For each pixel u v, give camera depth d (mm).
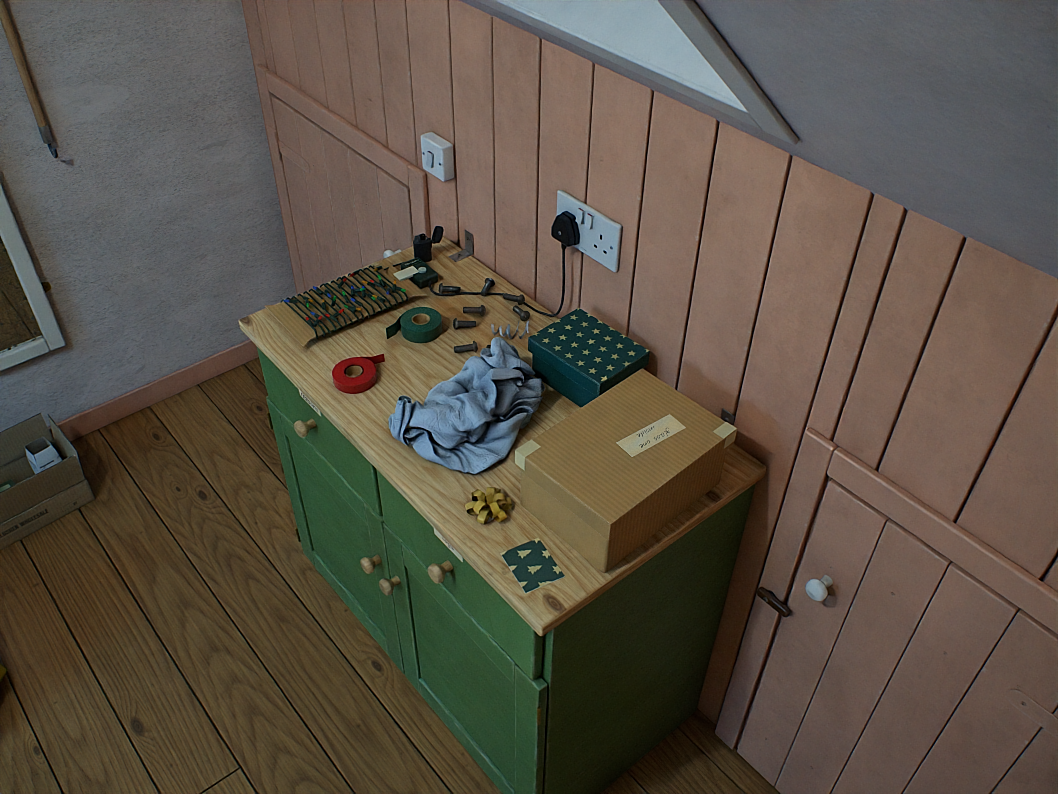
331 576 2063
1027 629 1181
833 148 1022
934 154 834
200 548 2287
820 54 769
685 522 1368
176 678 2021
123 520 2350
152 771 1865
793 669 1620
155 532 2323
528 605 1256
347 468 1628
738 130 1217
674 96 1262
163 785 1843
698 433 1341
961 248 1048
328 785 1848
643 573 1388
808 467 1369
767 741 1789
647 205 1418
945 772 1423
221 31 2234
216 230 2516
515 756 1595
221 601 2172
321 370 1613
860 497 1313
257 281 2694
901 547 1292
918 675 1377
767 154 1197
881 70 721
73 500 2352
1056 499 1083
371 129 1995
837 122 921
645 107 1330
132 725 1938
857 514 1332
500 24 1503
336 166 2176
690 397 1540
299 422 1643
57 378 2439
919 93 718
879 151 928
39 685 2003
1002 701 1267
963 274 1052
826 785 1696
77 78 2077
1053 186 730
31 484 2232
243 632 2110
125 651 2069
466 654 1581
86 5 2009
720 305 1389
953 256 1054
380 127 1961
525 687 1409
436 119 1777
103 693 1992
